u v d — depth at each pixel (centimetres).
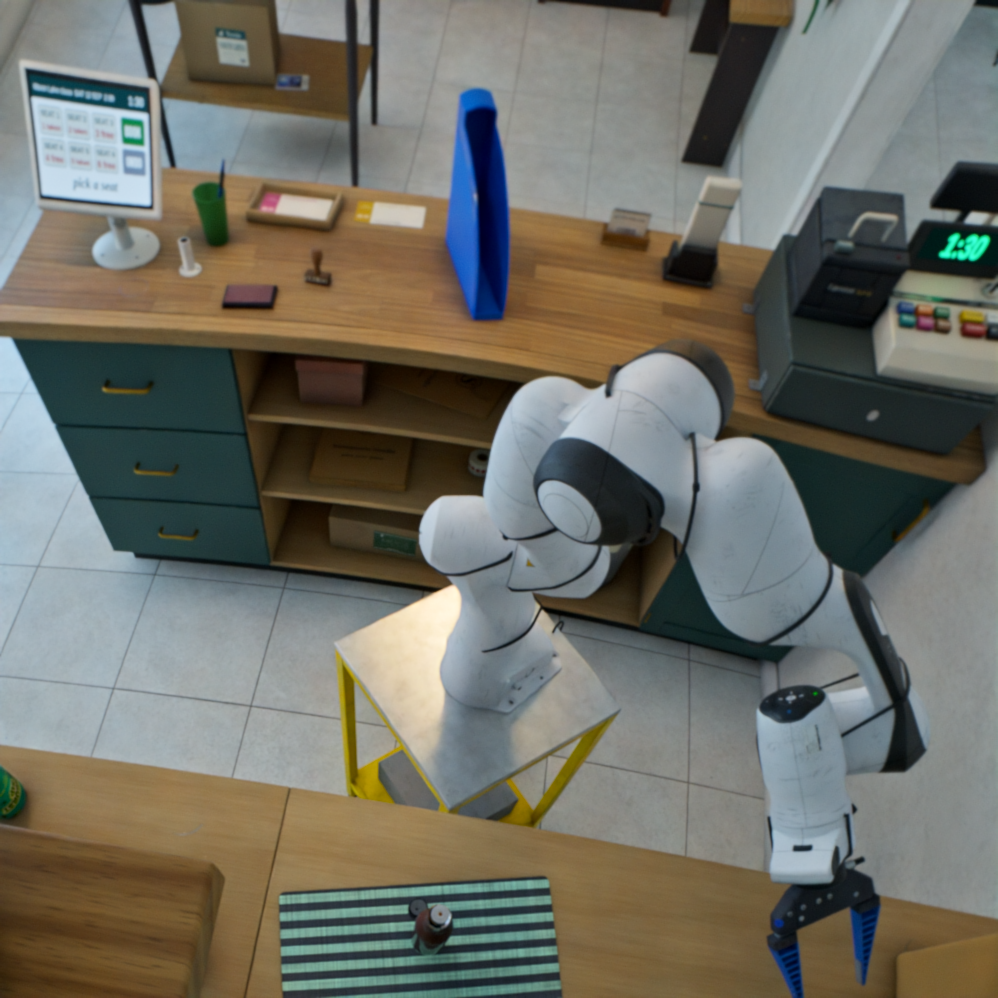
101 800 95.9
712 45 299.5
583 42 304.1
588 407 51.5
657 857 94.7
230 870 93.5
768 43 246.3
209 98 250.6
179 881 26.8
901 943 91.9
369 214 130.3
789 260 112.7
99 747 195.3
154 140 108.8
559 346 119.4
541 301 123.2
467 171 107.4
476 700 114.9
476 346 118.7
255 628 205.6
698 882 93.9
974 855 108.5
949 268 106.4
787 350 108.3
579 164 278.9
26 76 106.8
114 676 201.2
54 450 226.2
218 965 90.3
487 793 166.1
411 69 296.8
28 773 96.9
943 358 102.4
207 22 239.1
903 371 104.4
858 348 107.7
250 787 96.5
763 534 48.8
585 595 85.8
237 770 193.7
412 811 95.9
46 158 111.4
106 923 26.4
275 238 127.9
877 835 138.4
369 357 121.5
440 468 174.0
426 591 209.4
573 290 124.5
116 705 198.7
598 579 83.2
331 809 95.9
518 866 94.2
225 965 90.4
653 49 303.1
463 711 116.3
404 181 273.2
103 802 95.8
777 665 194.5
